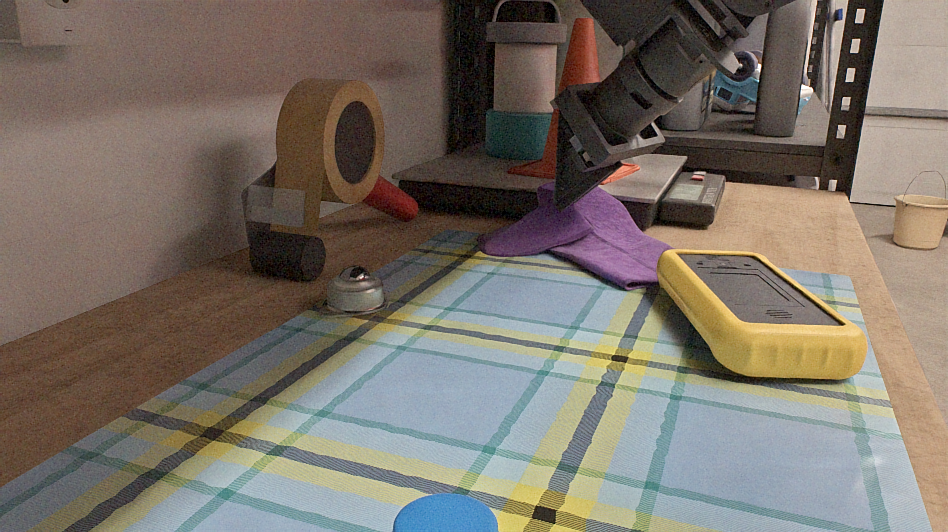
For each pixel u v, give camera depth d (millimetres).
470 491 352
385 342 519
